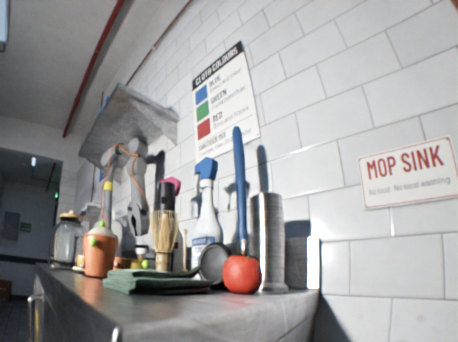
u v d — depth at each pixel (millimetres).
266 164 479
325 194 328
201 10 704
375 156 206
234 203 580
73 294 167
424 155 114
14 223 4560
